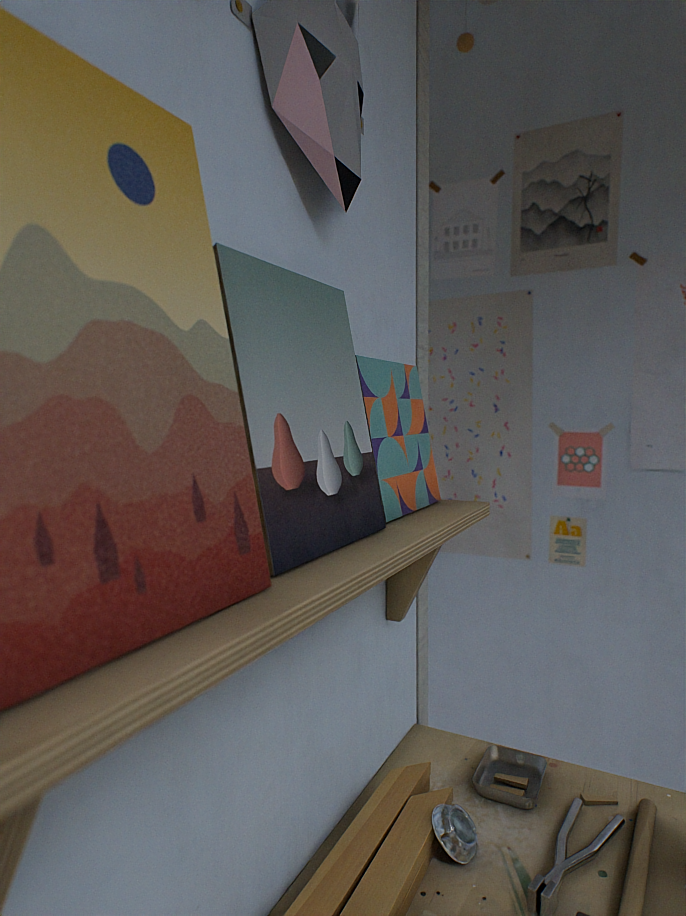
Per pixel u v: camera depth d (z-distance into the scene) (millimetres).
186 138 445
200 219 444
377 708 831
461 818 690
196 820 505
